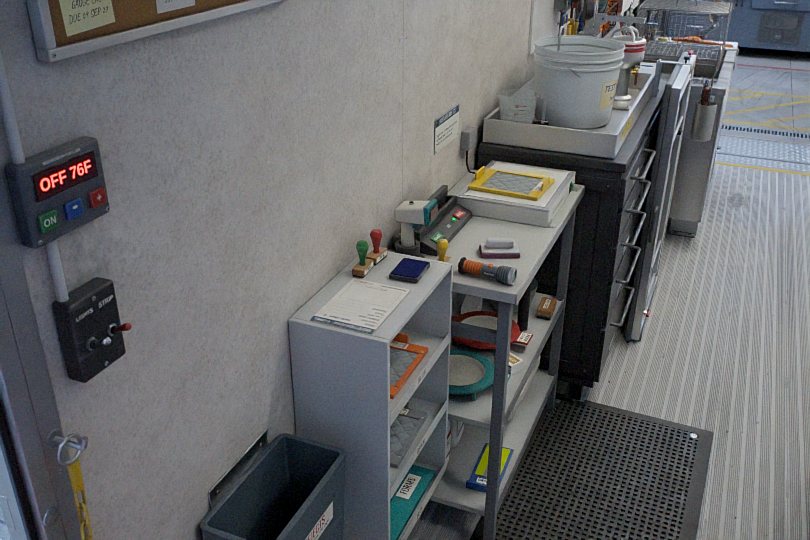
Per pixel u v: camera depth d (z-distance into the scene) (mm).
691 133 3783
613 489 2508
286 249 1574
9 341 971
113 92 1060
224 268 1382
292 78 1477
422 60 2057
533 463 2606
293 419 1741
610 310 2741
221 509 1491
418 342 1929
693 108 3800
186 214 1255
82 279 1070
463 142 2465
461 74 2363
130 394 1208
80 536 1155
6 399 988
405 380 1773
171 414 1316
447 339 1932
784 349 3250
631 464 2604
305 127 1555
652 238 3028
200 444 1414
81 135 1022
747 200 4708
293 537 1457
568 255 2573
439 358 1981
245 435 1557
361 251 1782
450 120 2337
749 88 7105
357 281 1774
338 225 1773
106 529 1214
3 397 989
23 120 934
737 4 8069
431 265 1853
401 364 1829
